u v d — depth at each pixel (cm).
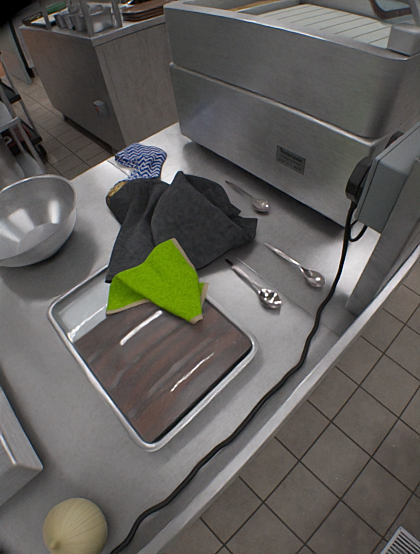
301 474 110.1
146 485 35.9
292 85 43.6
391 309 146.5
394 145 31.4
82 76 173.0
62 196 59.3
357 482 107.4
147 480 36.2
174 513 34.1
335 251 54.8
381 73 33.8
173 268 48.3
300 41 38.0
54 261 56.1
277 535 99.4
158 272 48.3
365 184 33.0
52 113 277.5
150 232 55.4
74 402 41.7
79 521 29.0
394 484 106.0
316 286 49.8
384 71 33.5
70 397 42.1
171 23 51.6
